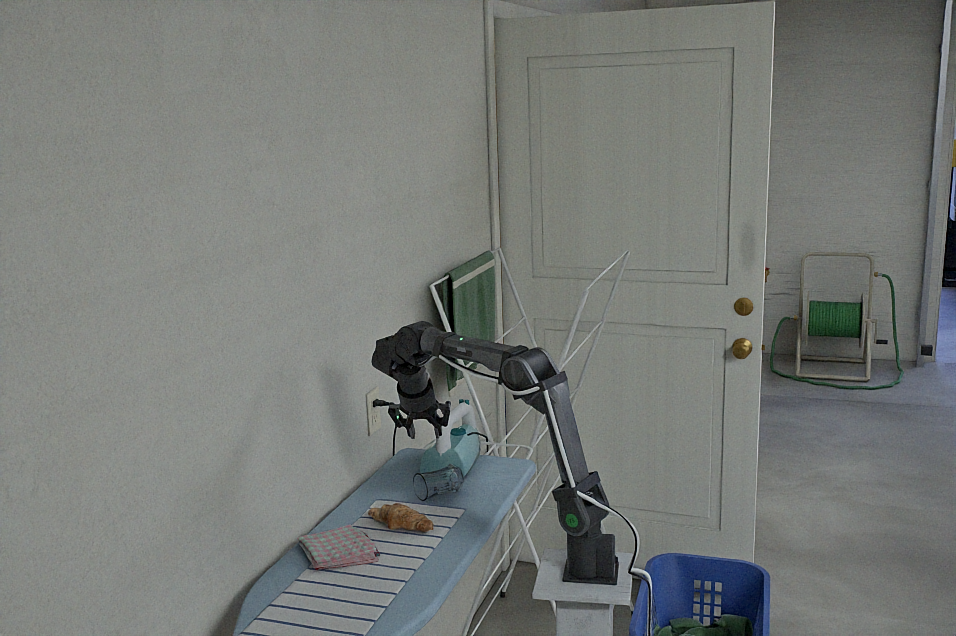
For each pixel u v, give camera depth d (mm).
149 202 1596
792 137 5984
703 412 3280
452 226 2963
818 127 5920
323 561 1903
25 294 1351
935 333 5984
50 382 1404
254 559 1961
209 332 1775
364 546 1965
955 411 5145
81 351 1462
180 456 1709
